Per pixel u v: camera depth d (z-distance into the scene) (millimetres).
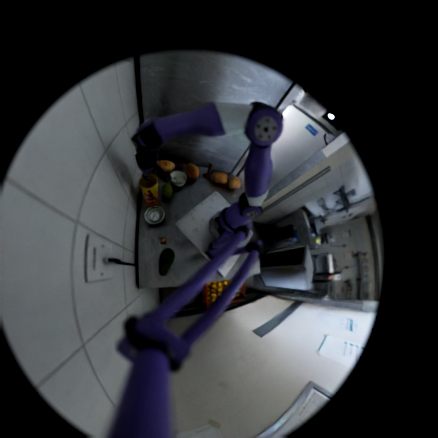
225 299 107
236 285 117
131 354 63
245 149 377
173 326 767
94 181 123
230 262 454
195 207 458
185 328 728
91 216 136
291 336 327
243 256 495
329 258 1217
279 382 136
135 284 389
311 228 905
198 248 435
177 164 504
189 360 391
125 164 237
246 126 68
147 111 184
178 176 464
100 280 156
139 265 393
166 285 404
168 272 413
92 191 125
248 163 135
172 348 72
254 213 251
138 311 377
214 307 104
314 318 332
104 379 80
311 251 2030
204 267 113
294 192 658
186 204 471
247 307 931
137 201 427
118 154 178
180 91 119
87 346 84
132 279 361
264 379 181
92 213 138
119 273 257
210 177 519
